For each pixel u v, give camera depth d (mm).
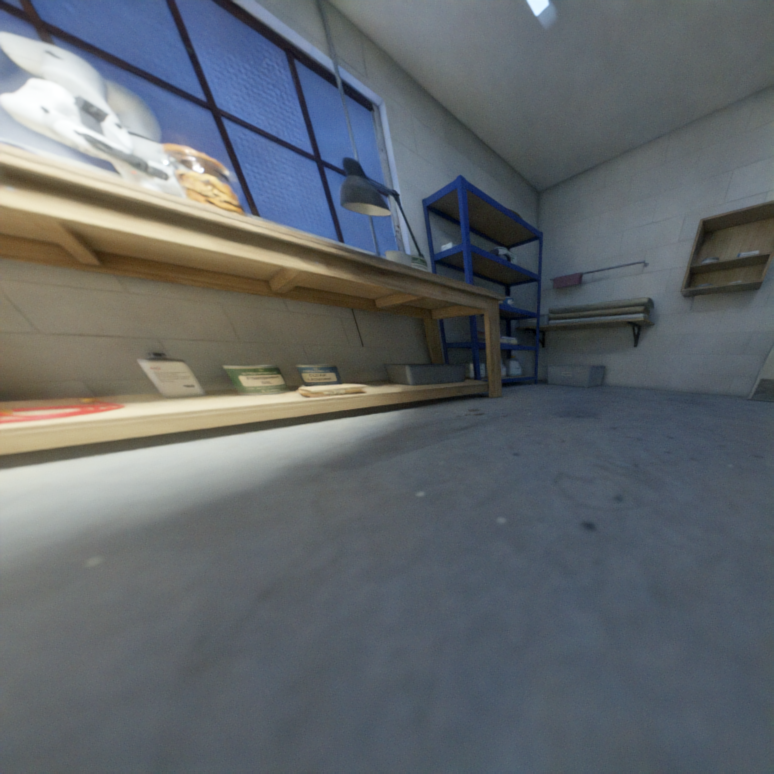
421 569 317
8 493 464
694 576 314
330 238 1363
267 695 198
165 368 862
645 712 192
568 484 537
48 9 740
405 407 1293
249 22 980
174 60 901
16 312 792
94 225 522
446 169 1616
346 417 1066
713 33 1140
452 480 544
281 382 1056
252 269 975
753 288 1655
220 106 997
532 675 213
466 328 2116
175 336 1030
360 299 1410
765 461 681
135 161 603
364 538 368
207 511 423
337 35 1109
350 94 1244
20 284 784
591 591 291
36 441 559
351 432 864
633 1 1043
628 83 1353
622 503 470
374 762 166
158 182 785
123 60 830
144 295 950
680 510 451
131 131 762
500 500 472
